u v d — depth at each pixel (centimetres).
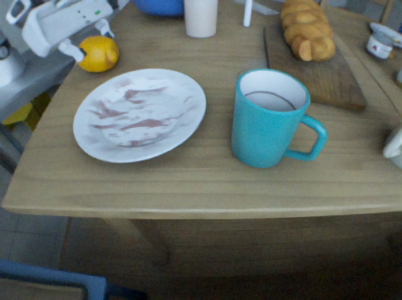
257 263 94.4
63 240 94.3
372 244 99.1
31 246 91.0
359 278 90.7
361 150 31.1
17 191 25.3
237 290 88.4
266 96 27.0
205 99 31.9
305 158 25.3
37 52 26.8
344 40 53.4
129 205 25.2
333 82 37.0
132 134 30.0
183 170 27.9
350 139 32.1
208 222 103.1
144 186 26.6
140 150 26.9
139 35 47.5
